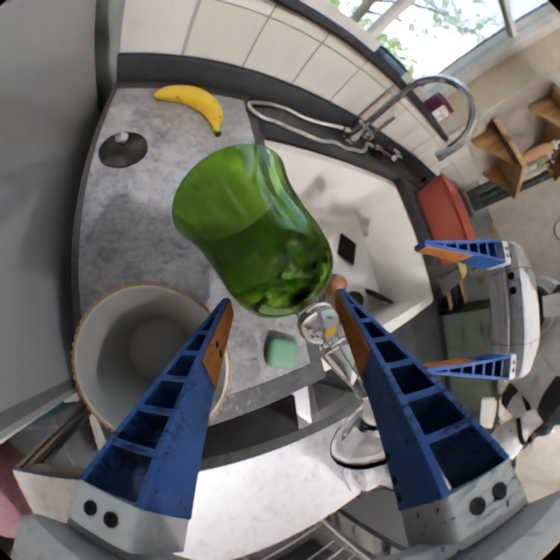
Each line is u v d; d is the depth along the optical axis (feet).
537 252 4.649
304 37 0.804
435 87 1.621
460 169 2.799
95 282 0.570
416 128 1.806
